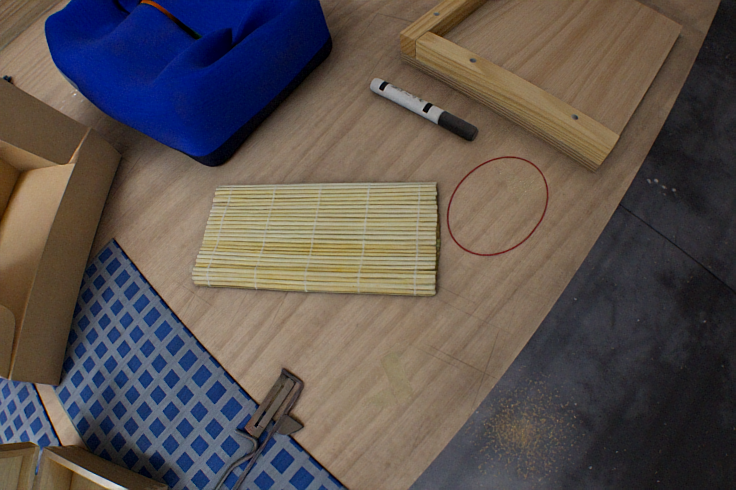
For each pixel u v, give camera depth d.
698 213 1.103
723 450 0.800
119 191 0.425
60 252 0.346
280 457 0.289
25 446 0.247
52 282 0.333
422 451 0.284
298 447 0.292
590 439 0.880
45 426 0.310
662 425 0.863
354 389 0.310
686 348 0.937
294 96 0.456
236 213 0.381
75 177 0.369
